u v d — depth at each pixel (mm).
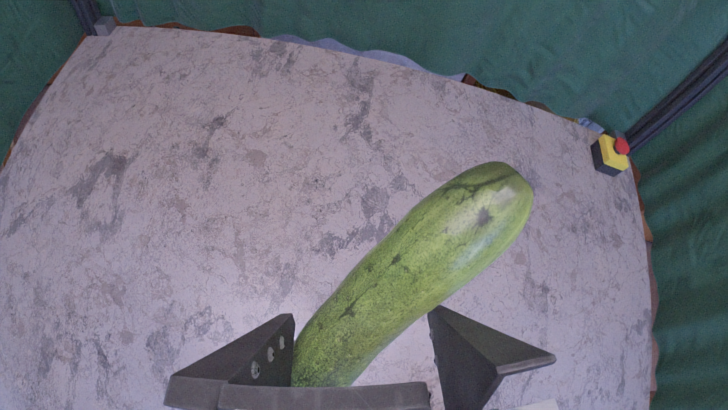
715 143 449
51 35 482
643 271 585
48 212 431
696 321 422
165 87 570
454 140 623
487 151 627
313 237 505
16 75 430
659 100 578
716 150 449
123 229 453
